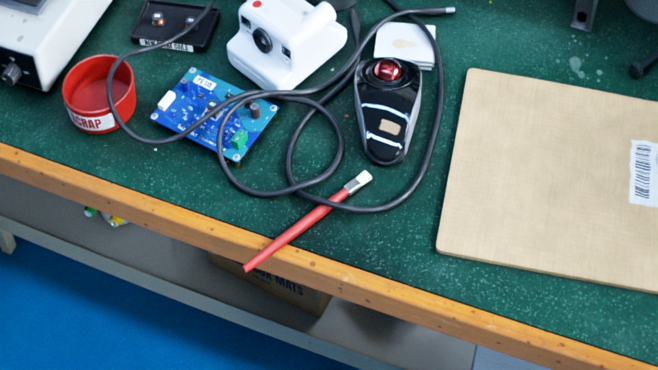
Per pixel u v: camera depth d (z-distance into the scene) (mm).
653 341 815
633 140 946
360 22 1063
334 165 936
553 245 875
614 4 1073
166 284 1650
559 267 861
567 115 968
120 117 973
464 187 918
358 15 1070
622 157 934
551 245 875
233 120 970
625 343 816
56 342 1745
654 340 815
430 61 1008
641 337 818
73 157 961
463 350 1552
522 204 904
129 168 950
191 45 1037
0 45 979
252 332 1750
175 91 997
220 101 986
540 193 911
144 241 1700
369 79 963
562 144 946
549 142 948
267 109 977
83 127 972
